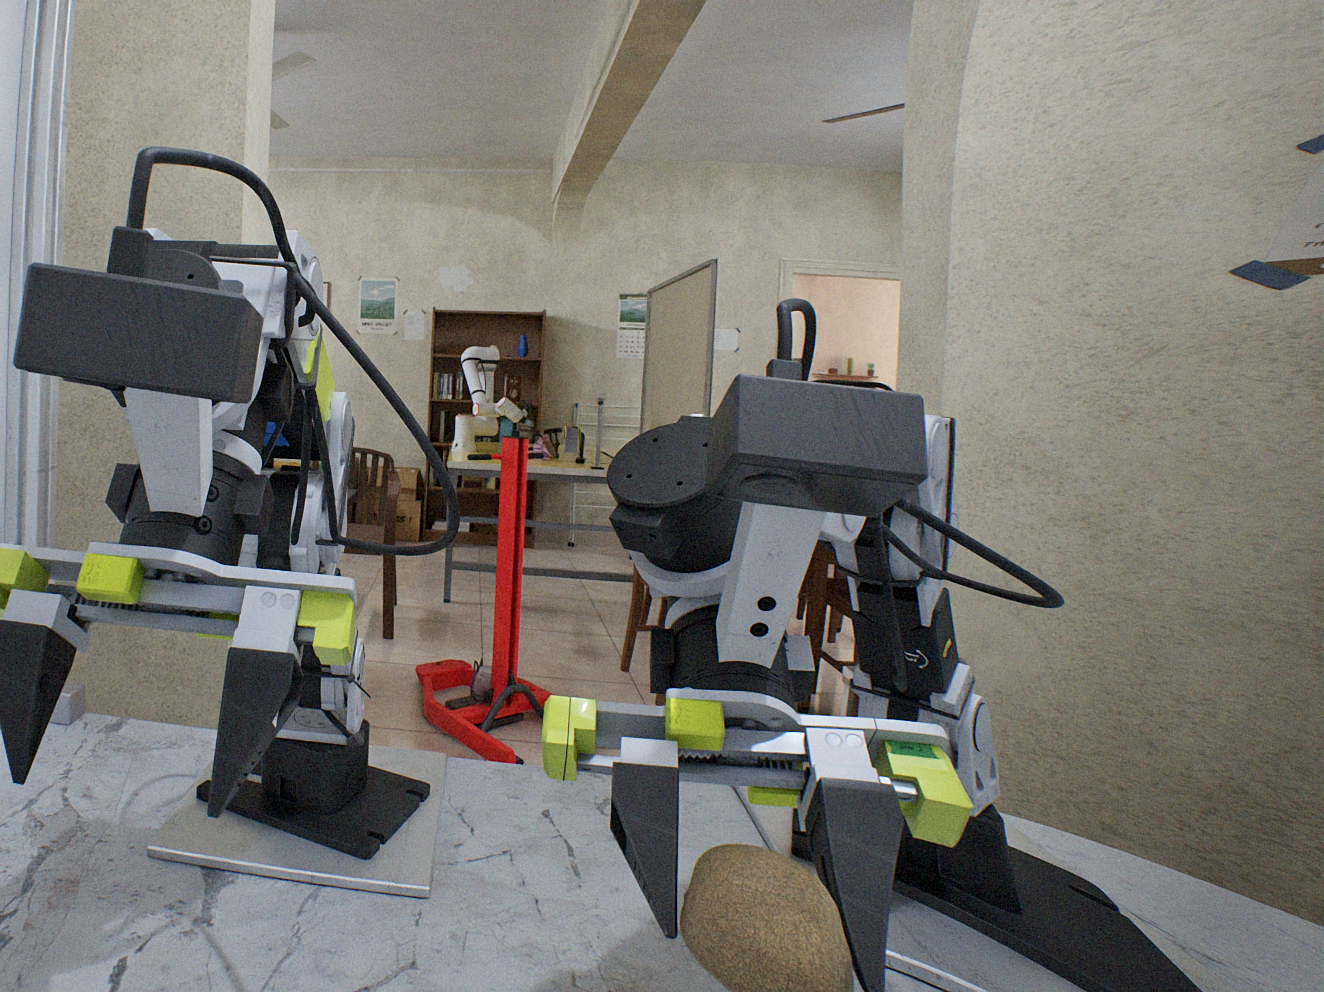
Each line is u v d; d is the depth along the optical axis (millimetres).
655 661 360
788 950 240
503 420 5750
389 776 743
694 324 4289
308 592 335
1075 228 1122
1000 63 1127
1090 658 1142
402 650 3436
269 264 357
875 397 263
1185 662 1132
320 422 467
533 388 5837
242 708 298
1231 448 1115
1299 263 1103
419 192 5919
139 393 281
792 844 629
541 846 664
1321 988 659
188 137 1305
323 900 581
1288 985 649
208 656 1335
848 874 264
